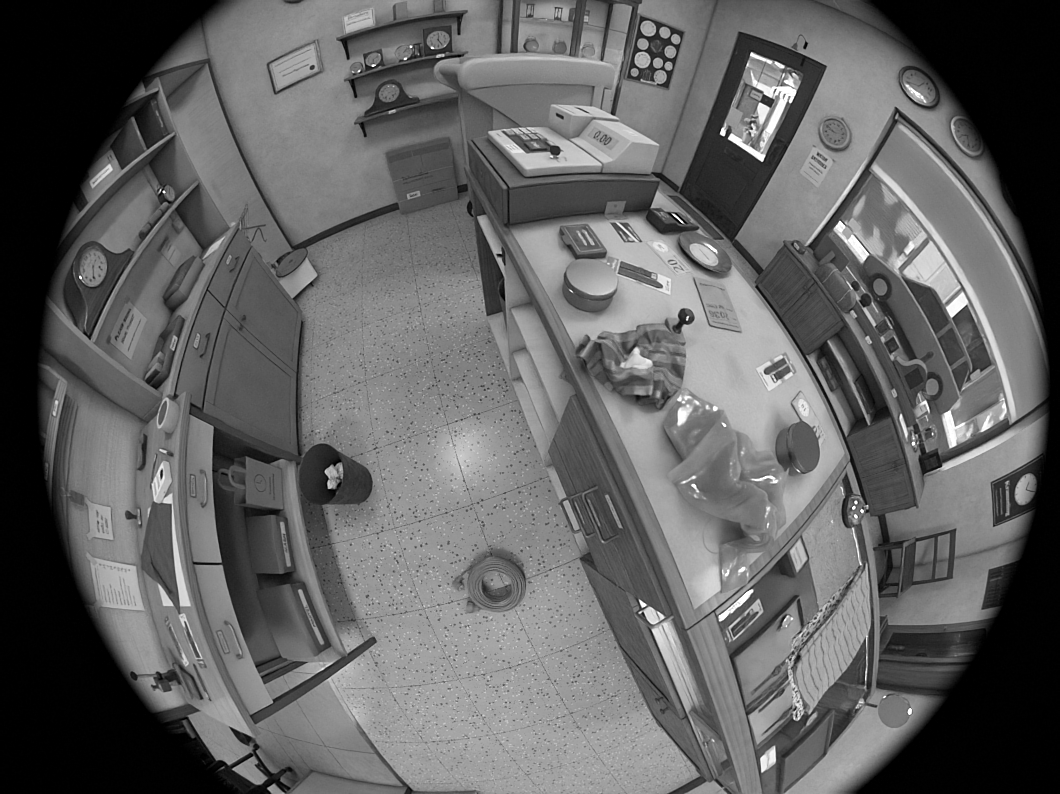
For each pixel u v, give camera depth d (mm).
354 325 1545
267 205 1287
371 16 441
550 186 539
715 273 613
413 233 1931
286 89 628
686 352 499
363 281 1700
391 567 1041
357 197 1778
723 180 1990
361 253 1827
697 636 296
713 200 2231
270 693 482
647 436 427
